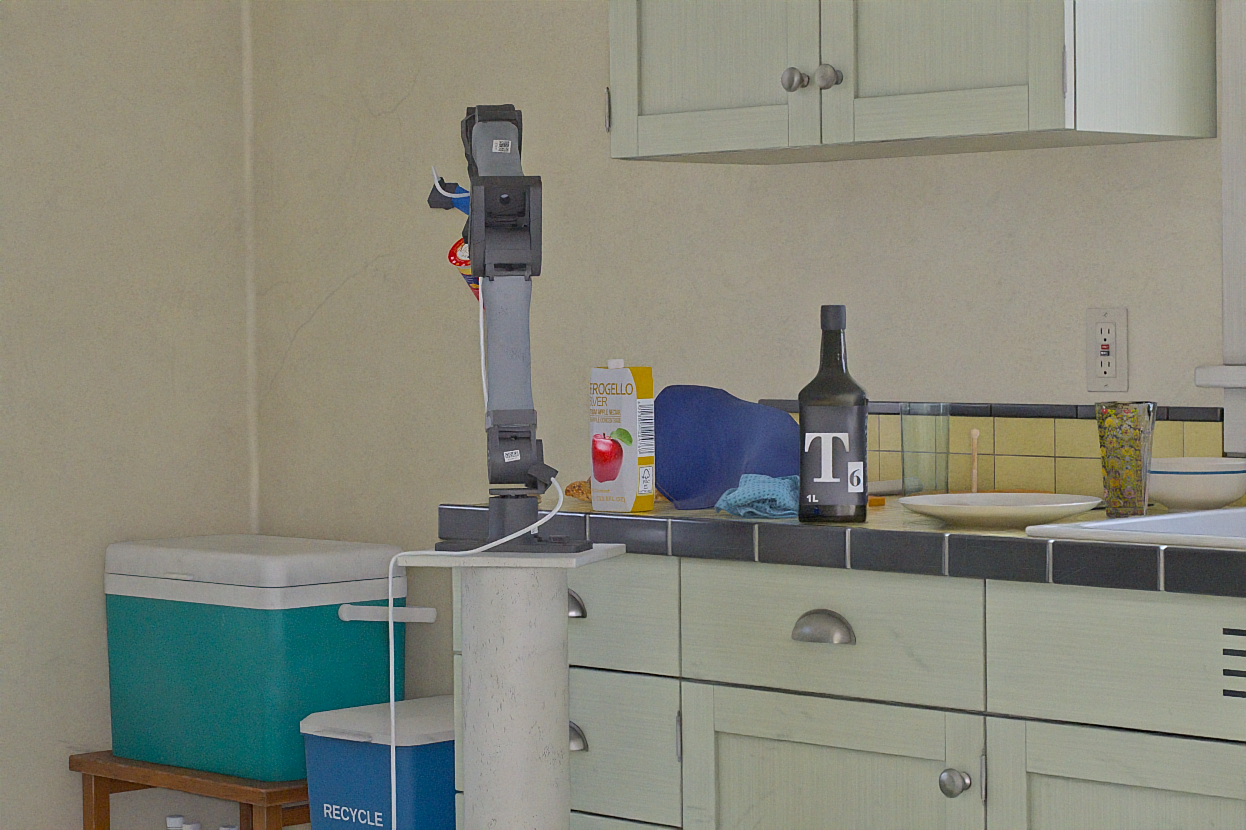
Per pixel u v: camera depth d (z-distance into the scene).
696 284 4.672
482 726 3.694
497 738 3.685
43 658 5.214
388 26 5.200
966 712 3.496
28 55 5.174
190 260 5.415
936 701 3.512
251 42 5.486
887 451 4.377
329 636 4.946
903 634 3.546
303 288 5.396
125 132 5.314
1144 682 3.294
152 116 5.353
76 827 5.266
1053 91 3.752
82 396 5.261
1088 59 3.767
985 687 3.463
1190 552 3.216
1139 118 3.841
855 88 3.997
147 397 5.355
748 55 4.144
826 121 4.031
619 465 3.947
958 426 4.278
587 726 3.951
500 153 3.851
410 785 4.629
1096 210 4.106
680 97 4.243
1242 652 3.199
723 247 4.627
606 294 4.821
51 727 5.227
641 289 4.762
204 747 5.007
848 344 4.445
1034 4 3.770
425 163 5.139
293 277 5.417
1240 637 3.201
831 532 3.594
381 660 5.026
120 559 5.156
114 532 5.311
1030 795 3.425
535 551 3.694
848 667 3.612
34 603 5.200
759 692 3.721
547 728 3.695
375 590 5.011
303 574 4.905
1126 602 3.308
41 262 5.199
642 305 4.761
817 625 3.616
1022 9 3.794
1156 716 3.284
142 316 5.345
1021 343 4.208
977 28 3.848
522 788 3.684
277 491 5.471
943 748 3.507
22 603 5.183
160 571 5.073
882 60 3.966
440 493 5.136
